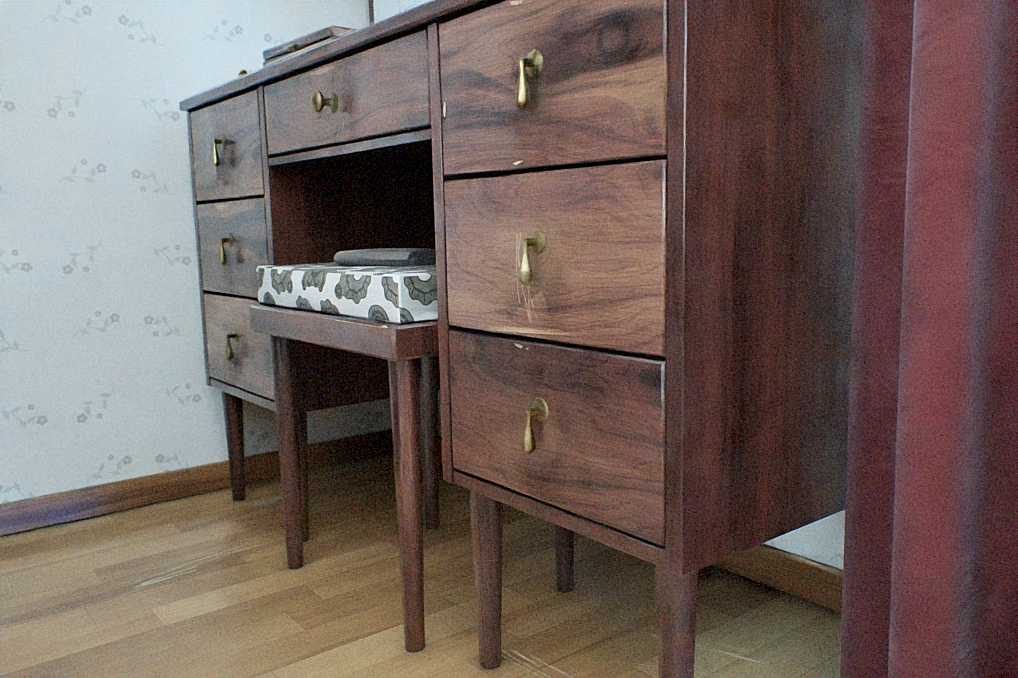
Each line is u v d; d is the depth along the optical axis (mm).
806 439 780
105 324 1518
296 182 1285
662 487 694
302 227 1298
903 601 709
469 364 894
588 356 747
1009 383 683
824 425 797
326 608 1137
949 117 642
